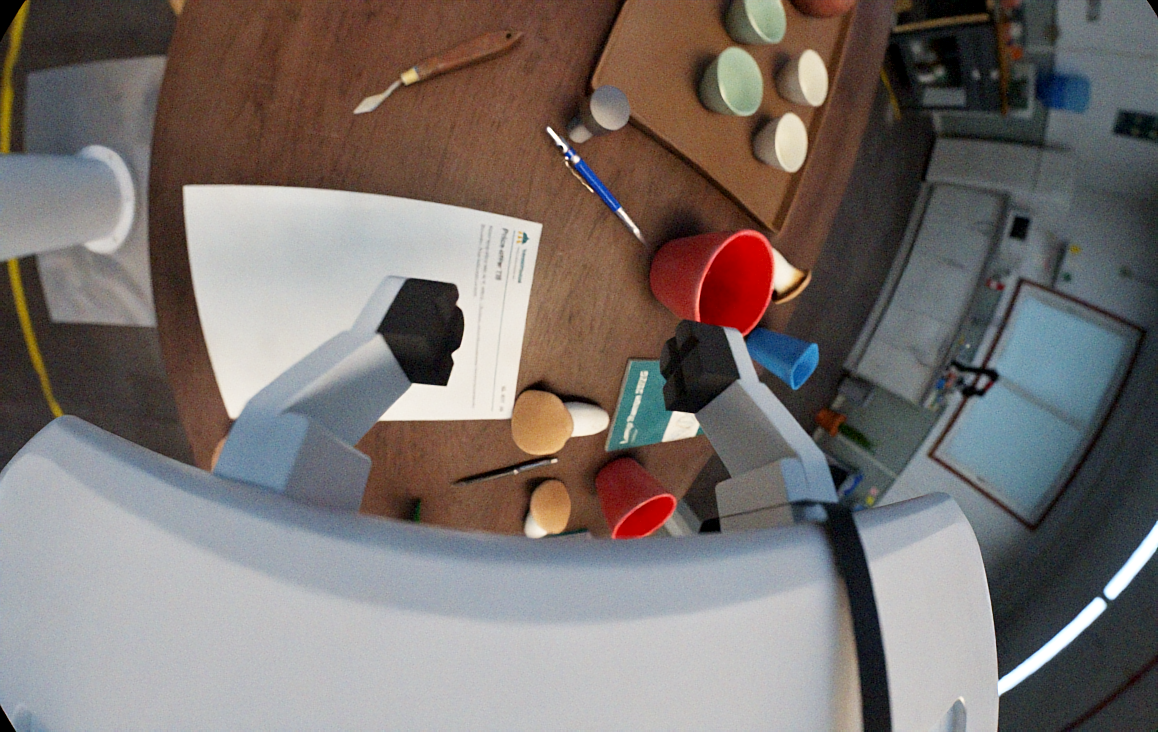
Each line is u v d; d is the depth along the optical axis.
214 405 0.169
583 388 0.340
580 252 0.260
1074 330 0.920
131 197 0.107
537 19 0.148
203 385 0.158
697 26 0.181
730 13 0.168
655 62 0.191
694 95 0.218
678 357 0.067
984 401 1.645
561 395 0.331
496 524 0.396
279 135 0.120
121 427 0.444
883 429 2.492
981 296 1.685
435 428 0.284
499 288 0.245
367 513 0.295
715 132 0.244
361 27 0.107
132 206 0.111
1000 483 1.397
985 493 1.484
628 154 0.231
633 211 0.260
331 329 0.199
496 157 0.194
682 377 0.064
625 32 0.170
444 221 0.201
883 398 2.538
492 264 0.233
